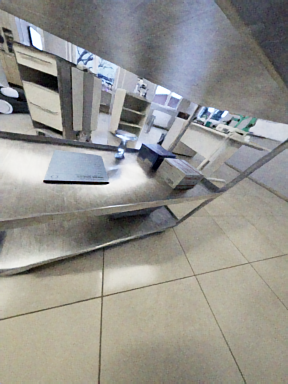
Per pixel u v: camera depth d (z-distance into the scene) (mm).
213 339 473
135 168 494
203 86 279
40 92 1096
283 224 1419
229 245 902
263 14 97
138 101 2371
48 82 1240
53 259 414
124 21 145
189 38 134
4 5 219
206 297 583
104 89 4327
